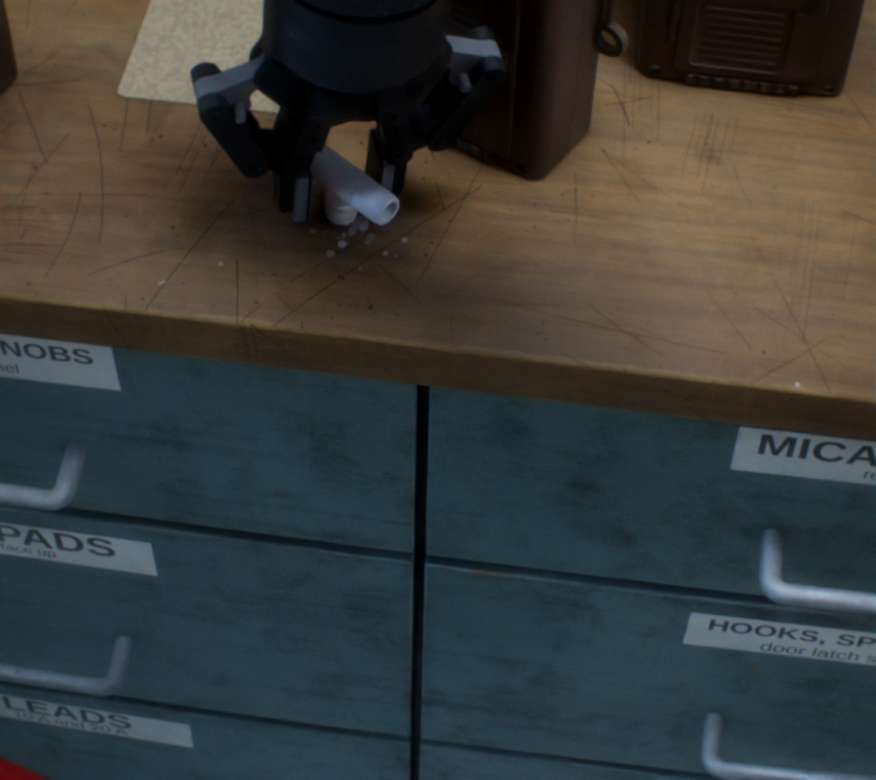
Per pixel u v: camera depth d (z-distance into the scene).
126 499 1.008
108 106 0.918
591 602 1.031
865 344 0.844
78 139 0.905
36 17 0.955
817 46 0.903
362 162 0.900
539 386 0.851
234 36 0.947
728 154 0.910
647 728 1.146
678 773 1.199
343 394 0.903
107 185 0.888
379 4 0.697
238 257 0.863
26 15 0.956
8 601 1.123
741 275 0.866
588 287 0.859
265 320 0.843
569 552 0.992
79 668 1.183
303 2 0.713
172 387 0.917
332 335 0.841
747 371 0.833
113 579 1.082
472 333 0.841
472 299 0.853
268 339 0.849
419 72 0.754
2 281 0.852
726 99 0.932
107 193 0.885
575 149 0.909
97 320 0.854
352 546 1.027
